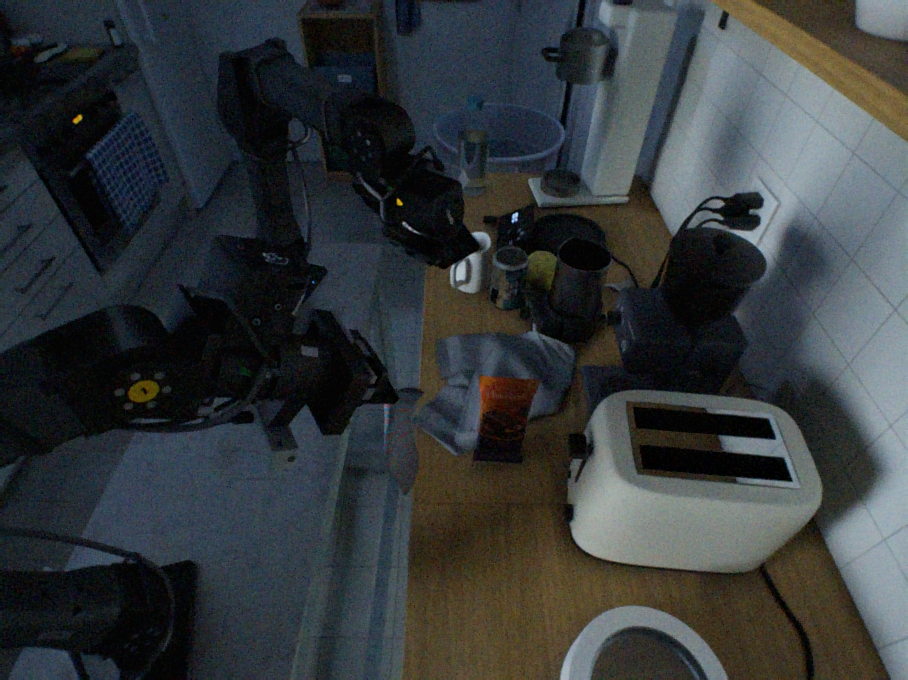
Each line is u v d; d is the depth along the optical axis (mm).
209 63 2910
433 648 611
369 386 439
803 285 756
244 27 2776
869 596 623
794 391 775
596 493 599
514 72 2838
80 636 436
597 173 1248
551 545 700
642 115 1144
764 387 851
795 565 681
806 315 749
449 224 604
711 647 613
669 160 1232
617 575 672
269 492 714
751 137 889
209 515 689
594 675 549
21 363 301
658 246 1188
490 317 1014
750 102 891
